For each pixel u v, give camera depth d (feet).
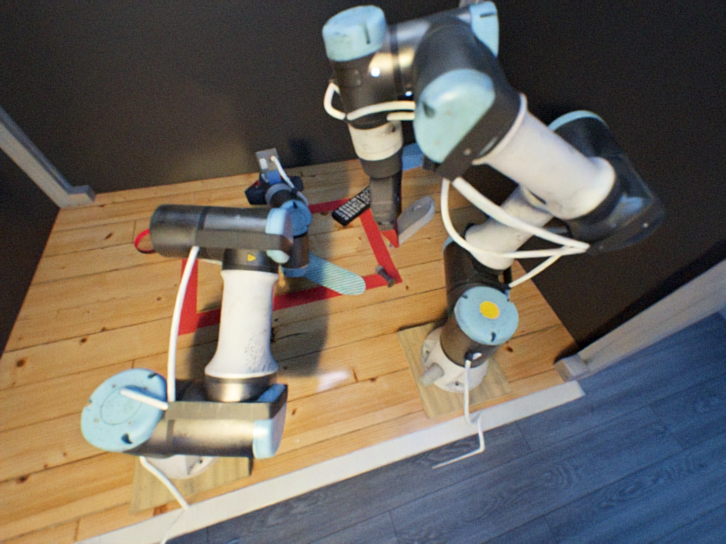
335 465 1.737
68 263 2.436
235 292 1.304
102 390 1.223
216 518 1.581
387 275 2.428
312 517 3.804
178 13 2.092
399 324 2.254
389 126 1.182
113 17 2.022
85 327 2.135
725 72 1.241
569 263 2.144
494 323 1.474
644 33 1.472
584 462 4.280
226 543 2.268
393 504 3.914
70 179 2.731
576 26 1.773
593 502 4.019
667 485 4.165
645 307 1.717
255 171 3.169
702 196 1.387
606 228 1.003
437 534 3.763
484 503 3.962
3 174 2.274
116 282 2.355
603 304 1.958
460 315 1.509
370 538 3.714
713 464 4.336
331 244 2.670
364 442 1.802
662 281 1.610
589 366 1.995
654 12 1.420
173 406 1.192
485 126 0.726
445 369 1.827
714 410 4.769
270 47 2.384
